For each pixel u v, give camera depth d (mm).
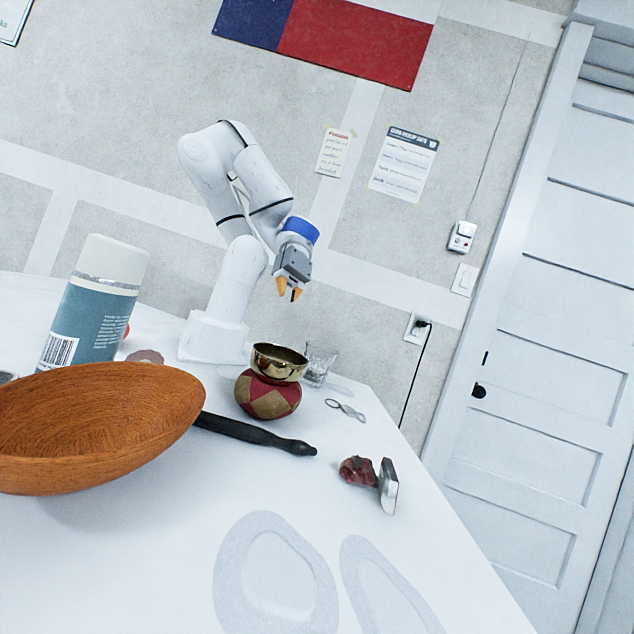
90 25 772
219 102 744
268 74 740
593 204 789
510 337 785
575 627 733
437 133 711
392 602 115
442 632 110
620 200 780
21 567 85
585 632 709
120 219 744
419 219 704
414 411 685
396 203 709
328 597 109
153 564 99
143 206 742
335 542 137
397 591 120
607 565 712
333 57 728
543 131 678
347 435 274
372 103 723
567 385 772
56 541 95
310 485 175
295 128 730
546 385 774
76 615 79
